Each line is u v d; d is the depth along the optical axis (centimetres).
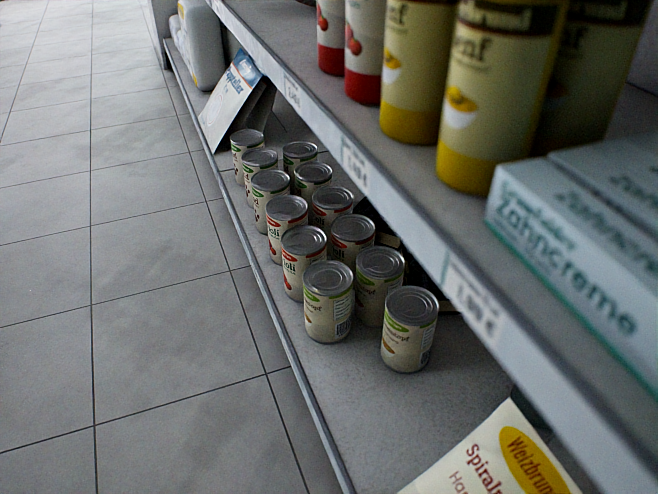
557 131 35.7
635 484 20.2
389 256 75.6
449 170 35.5
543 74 30.1
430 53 36.5
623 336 23.3
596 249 23.9
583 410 22.4
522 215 28.9
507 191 29.8
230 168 117.7
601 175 29.3
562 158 30.9
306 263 77.2
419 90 38.4
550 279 27.7
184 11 140.9
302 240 78.9
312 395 68.3
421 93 38.5
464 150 33.6
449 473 49.3
